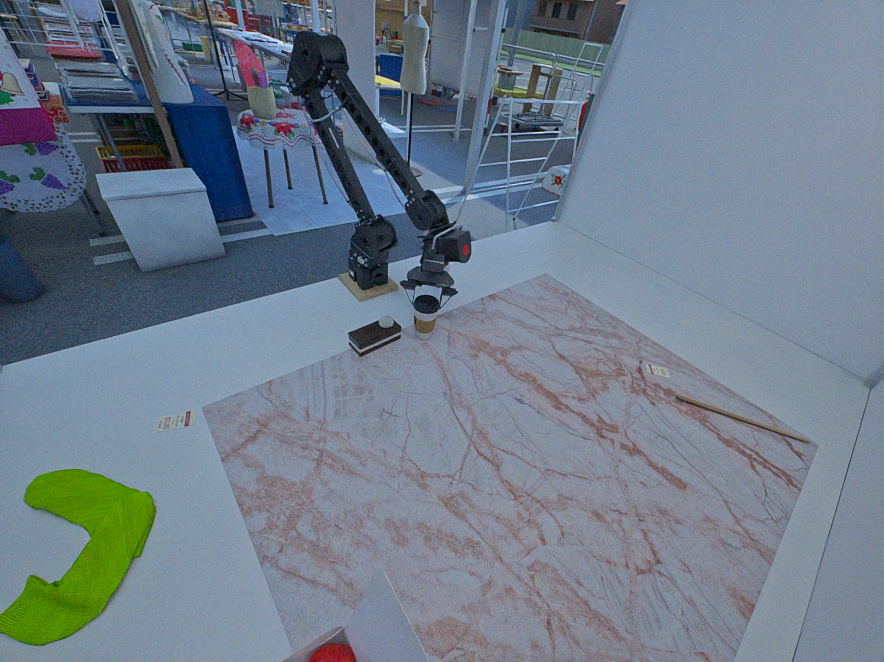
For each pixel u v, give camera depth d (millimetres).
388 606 356
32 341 1611
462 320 992
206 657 432
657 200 1303
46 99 1828
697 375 952
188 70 6789
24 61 1812
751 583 577
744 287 1191
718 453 766
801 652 508
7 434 596
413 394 773
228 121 2305
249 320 880
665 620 523
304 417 694
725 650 505
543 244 1441
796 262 1072
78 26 2798
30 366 699
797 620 548
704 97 1104
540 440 729
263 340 836
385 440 681
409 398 764
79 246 2188
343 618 475
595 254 1437
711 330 1131
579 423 776
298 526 550
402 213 3204
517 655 470
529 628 494
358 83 3782
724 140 1102
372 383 781
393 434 693
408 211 809
